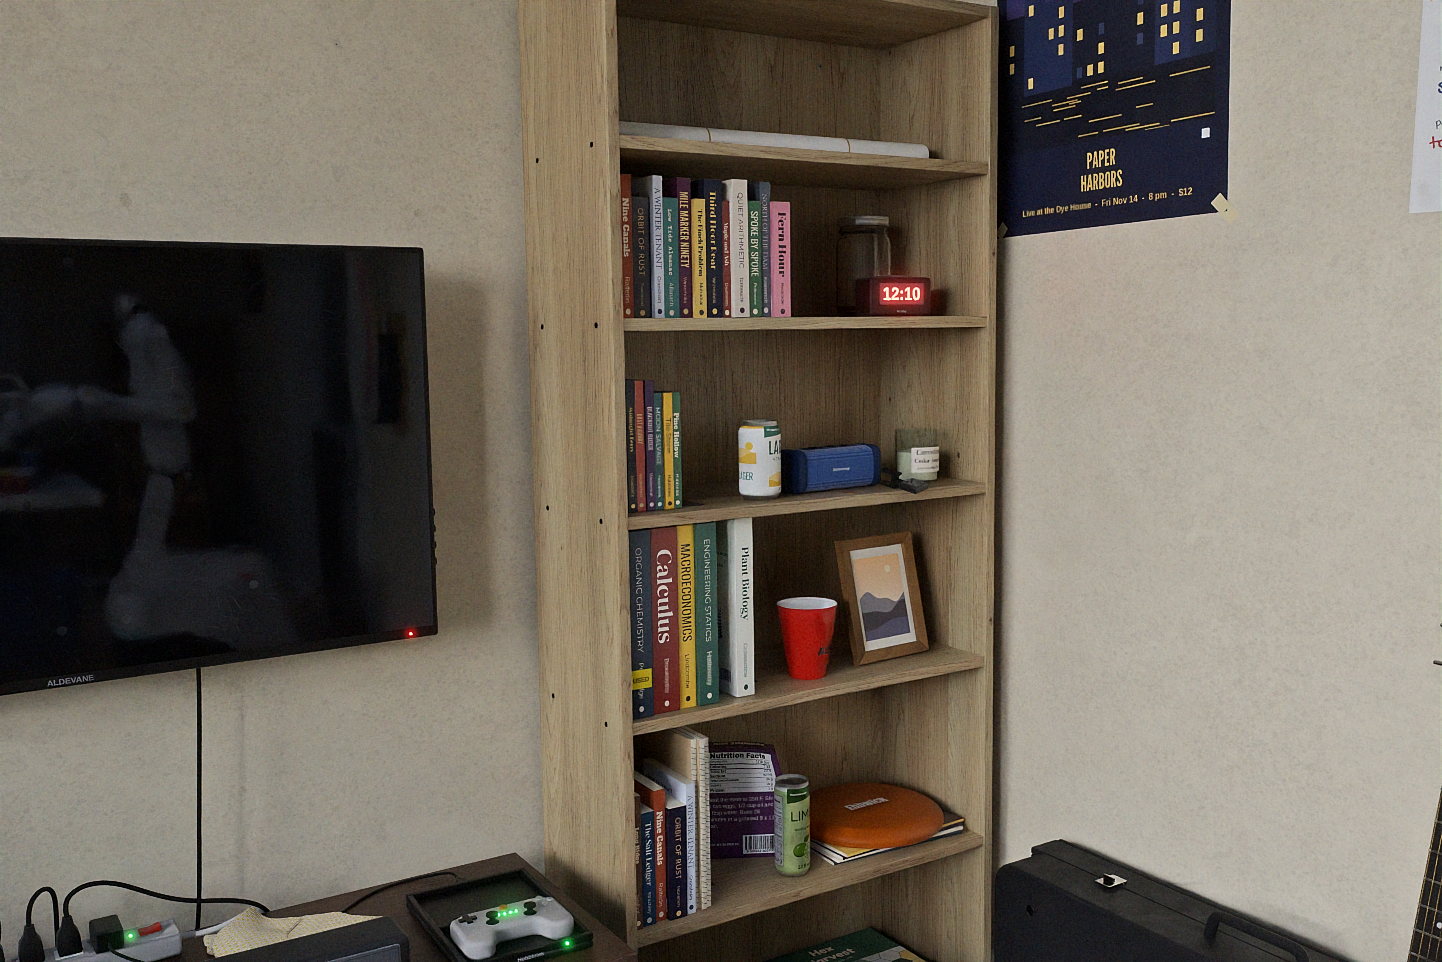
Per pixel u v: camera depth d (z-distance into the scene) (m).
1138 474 2.011
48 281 1.594
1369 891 1.735
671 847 1.945
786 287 2.013
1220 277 1.862
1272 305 1.795
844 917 2.484
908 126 2.304
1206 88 1.858
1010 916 2.062
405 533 1.862
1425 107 1.598
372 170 1.917
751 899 2.027
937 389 2.288
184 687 1.839
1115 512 2.055
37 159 1.687
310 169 1.870
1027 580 2.229
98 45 1.713
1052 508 2.168
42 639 1.625
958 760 2.310
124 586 1.670
